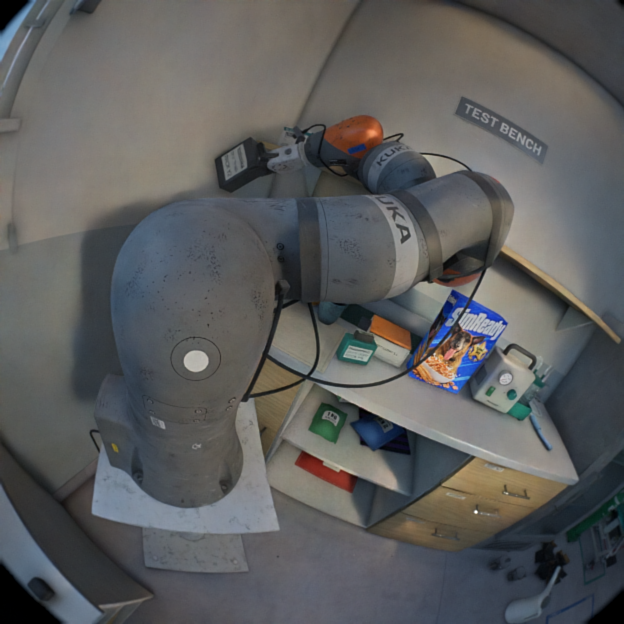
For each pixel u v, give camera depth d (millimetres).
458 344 739
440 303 1106
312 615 473
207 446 276
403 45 785
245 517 322
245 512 331
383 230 255
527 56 578
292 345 726
